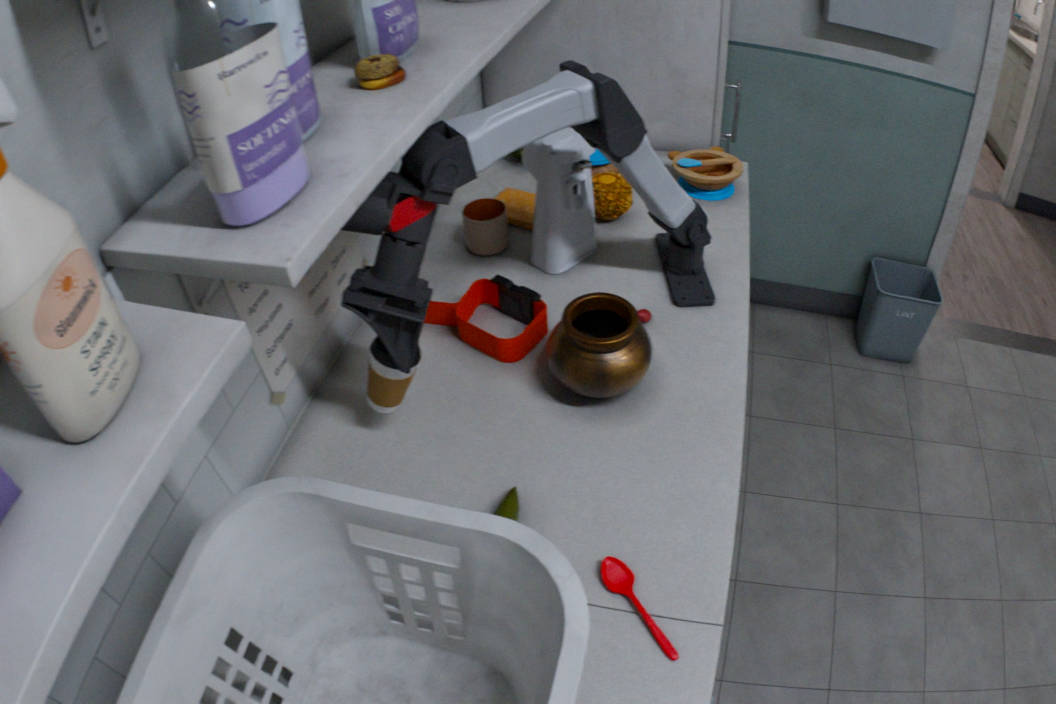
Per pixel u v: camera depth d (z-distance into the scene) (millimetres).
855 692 1352
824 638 1481
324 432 911
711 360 973
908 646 1414
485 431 901
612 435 884
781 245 2228
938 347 2209
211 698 617
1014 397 1991
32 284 276
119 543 310
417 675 649
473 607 599
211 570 515
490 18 894
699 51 1263
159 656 436
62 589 268
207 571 510
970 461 1820
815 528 1729
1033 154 2687
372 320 756
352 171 557
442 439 894
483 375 977
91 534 295
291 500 560
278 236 490
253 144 463
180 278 637
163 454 349
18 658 232
